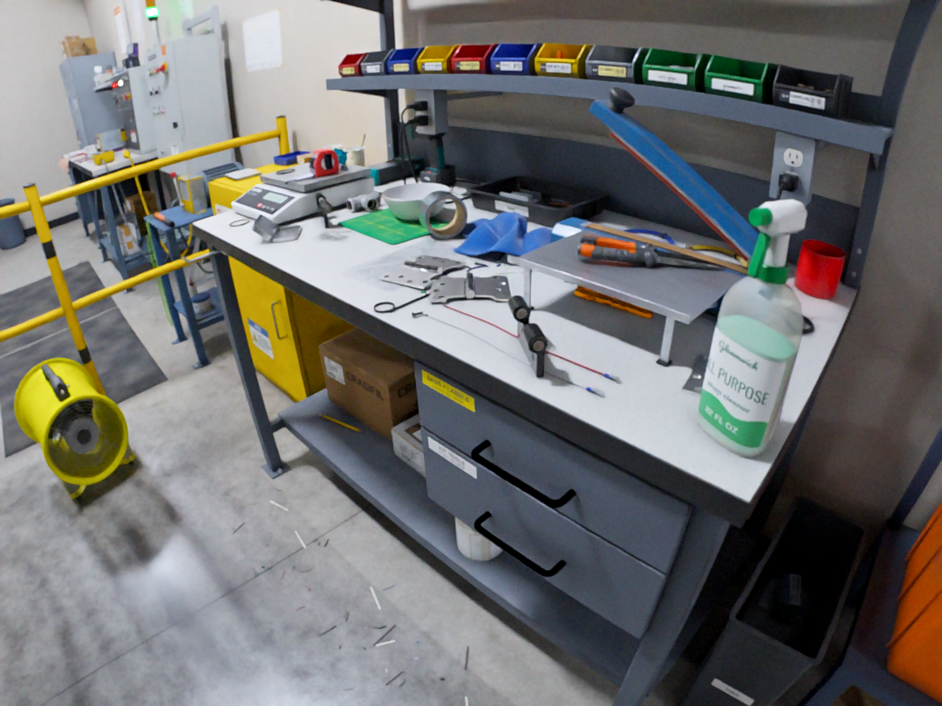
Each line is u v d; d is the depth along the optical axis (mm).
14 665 1117
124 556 1469
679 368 702
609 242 839
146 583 1389
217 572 1458
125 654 1168
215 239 1282
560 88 1003
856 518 1151
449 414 826
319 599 1400
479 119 1568
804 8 828
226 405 2202
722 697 920
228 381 2362
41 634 1190
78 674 1103
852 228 900
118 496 1704
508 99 1463
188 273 3564
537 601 1178
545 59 1007
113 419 1784
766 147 1022
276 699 1117
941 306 855
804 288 896
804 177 755
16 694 1059
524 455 734
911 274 882
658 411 625
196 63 2360
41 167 4998
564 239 913
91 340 2746
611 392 661
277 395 2263
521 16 1306
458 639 1296
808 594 1061
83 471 1672
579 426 623
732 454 552
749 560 1439
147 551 1500
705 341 761
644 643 736
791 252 1022
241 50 2435
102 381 2363
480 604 1392
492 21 1376
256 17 2218
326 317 1971
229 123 2677
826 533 1020
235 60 2519
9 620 1221
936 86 735
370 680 1186
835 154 914
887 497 1069
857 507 1141
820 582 1061
